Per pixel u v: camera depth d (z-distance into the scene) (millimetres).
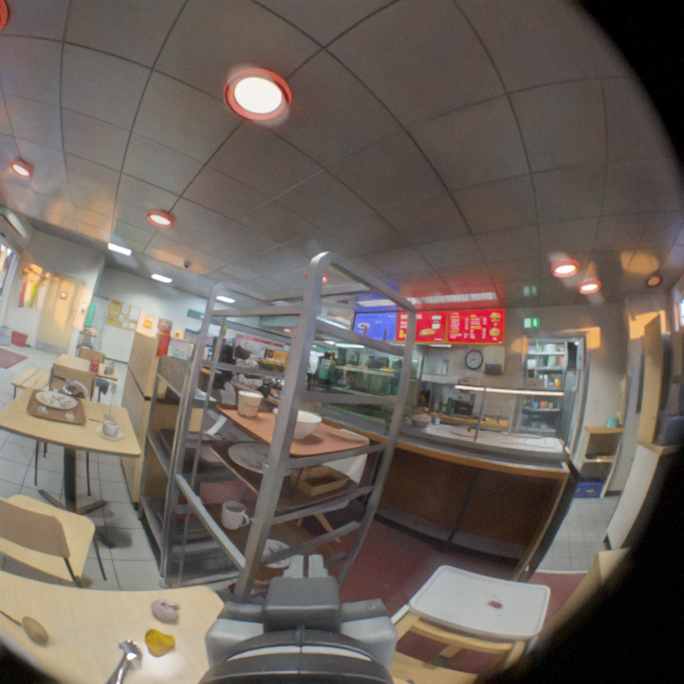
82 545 497
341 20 577
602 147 372
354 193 1728
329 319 6561
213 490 1947
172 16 594
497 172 1042
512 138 776
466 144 976
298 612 54
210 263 4019
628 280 914
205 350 1102
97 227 3219
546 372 3272
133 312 8086
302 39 708
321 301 4961
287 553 447
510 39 312
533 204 1097
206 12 591
